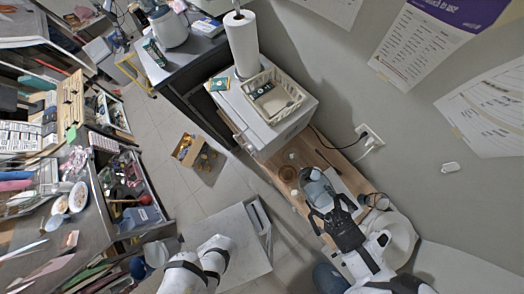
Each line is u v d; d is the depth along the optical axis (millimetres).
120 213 1288
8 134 821
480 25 156
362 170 738
